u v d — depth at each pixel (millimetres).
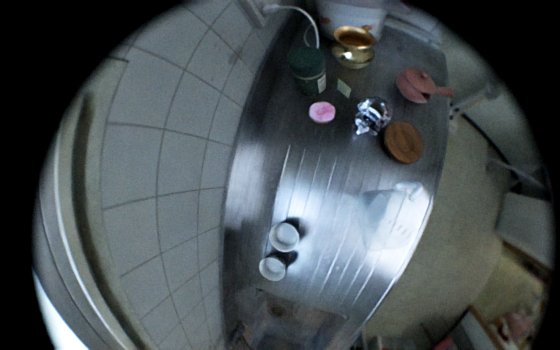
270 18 106
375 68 223
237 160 329
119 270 122
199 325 370
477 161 671
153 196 162
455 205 903
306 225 428
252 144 361
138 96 65
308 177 384
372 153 327
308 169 377
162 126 125
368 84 254
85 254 62
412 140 273
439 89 156
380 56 196
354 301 478
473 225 884
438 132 248
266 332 891
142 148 113
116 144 74
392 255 402
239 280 549
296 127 343
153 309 194
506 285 826
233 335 561
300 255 462
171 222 214
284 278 500
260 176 407
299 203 412
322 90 275
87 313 64
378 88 251
